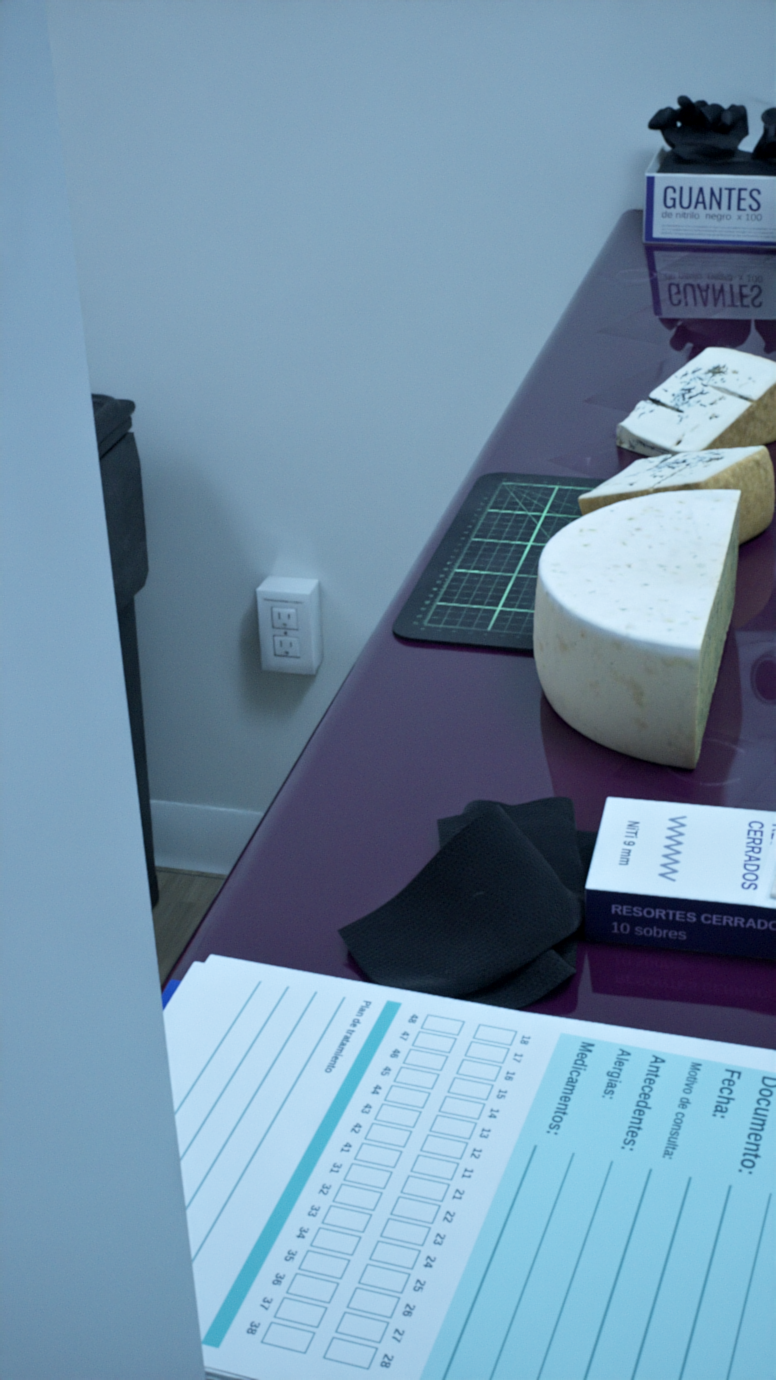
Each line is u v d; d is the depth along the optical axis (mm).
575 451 1423
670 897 864
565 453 1421
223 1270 687
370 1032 802
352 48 2028
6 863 355
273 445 2279
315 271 2160
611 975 862
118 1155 426
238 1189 723
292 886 933
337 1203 715
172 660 2467
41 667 362
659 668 990
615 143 2004
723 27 1921
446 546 1274
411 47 2012
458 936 865
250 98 2084
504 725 1065
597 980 859
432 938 870
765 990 848
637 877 877
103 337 2270
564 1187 718
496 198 2065
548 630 1048
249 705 2469
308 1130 751
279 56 2053
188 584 2405
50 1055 383
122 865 412
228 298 2204
